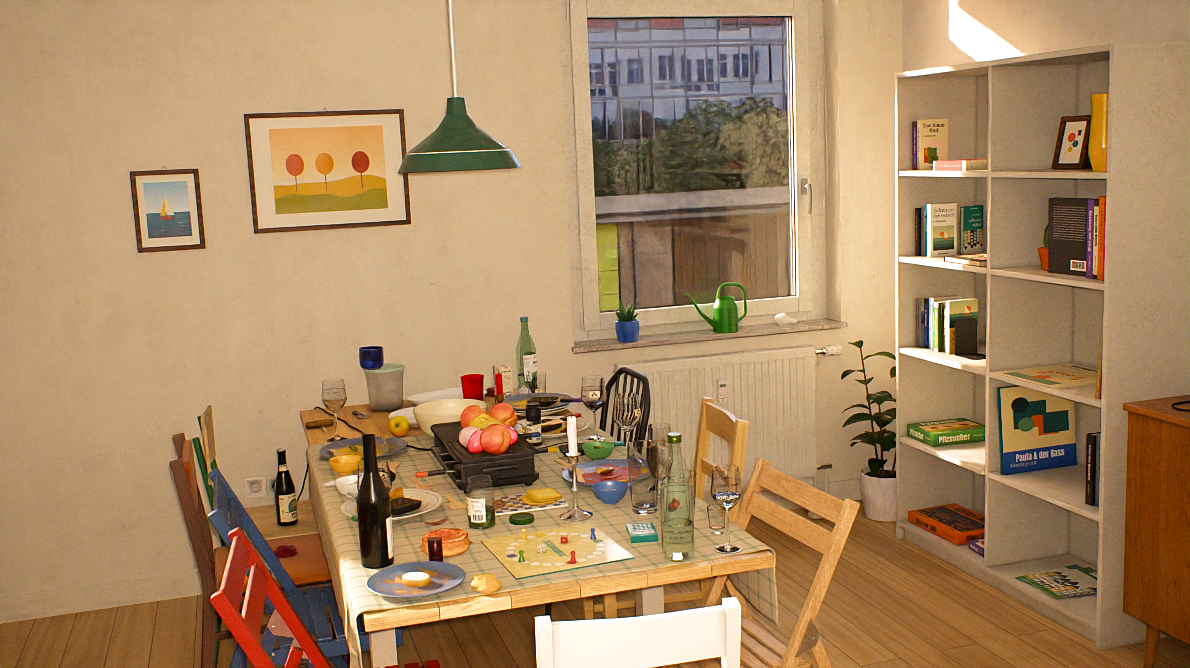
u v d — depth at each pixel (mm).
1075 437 4281
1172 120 3563
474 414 3408
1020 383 4024
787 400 5143
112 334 4375
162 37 4291
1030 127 4104
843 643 3891
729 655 2114
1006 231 4131
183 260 4416
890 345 5388
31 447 4343
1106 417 3637
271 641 2940
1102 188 4066
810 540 2814
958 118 4686
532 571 2548
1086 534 4297
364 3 4489
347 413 4242
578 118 4916
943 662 3719
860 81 5164
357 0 4480
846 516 2723
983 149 4682
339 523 2936
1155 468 3374
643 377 4180
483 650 3959
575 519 2892
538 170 4781
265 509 4135
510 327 4834
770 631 4012
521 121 4733
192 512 3310
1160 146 3562
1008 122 4074
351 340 4645
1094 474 3802
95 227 4308
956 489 4920
